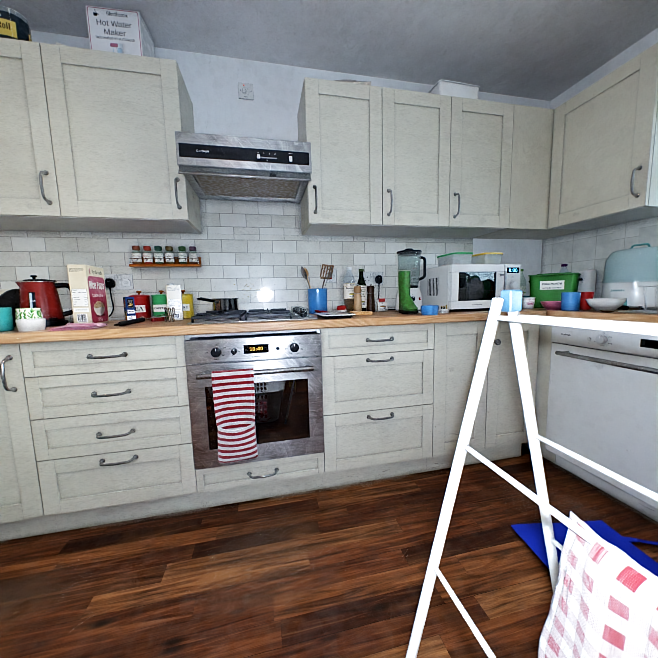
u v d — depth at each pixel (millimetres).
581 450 1504
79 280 1363
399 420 1564
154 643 881
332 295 1993
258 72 1760
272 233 1869
